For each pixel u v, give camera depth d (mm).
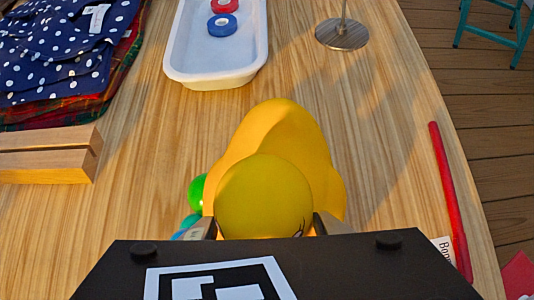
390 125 331
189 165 315
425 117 335
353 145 319
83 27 380
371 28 417
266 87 365
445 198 284
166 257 76
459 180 292
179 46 381
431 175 297
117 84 376
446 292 58
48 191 303
